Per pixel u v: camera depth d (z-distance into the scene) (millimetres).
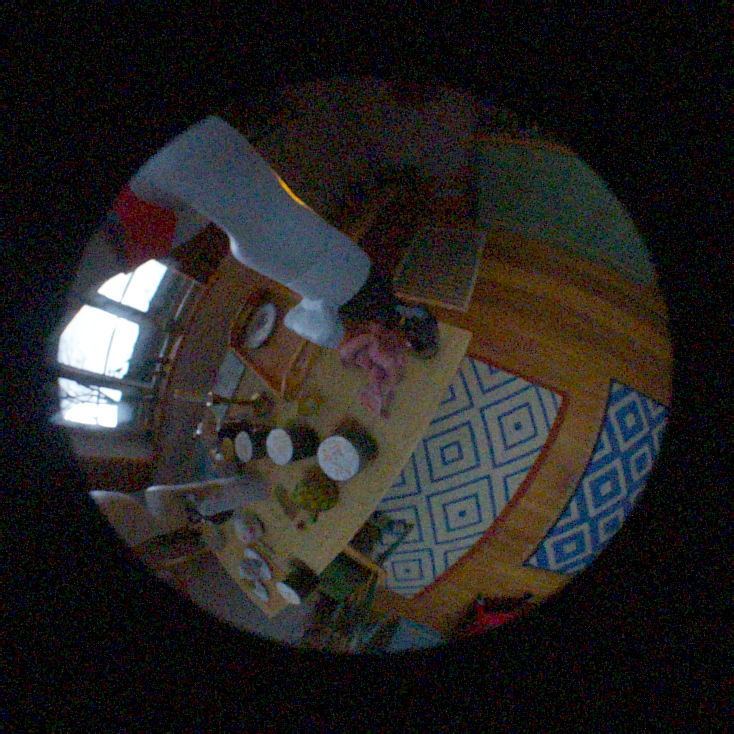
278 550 381
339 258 133
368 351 377
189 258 607
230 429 483
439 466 927
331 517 358
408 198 1315
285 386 433
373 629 465
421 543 810
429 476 931
